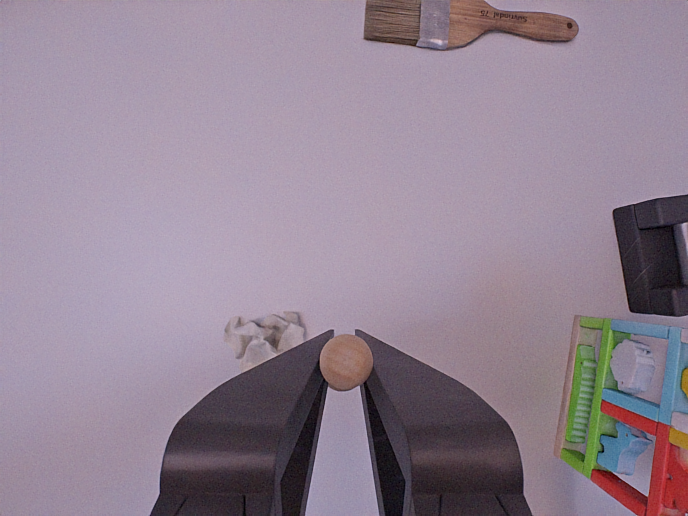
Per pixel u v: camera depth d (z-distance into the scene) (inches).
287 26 15.00
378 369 3.89
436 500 2.53
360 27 15.32
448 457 2.58
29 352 13.25
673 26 16.85
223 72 14.61
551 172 15.77
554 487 14.89
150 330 13.71
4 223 13.44
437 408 3.00
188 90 14.43
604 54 16.40
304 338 14.27
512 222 15.44
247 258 14.24
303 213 14.57
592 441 13.21
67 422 13.23
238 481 2.53
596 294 15.62
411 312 14.76
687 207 13.89
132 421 13.45
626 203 16.04
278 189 14.53
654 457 10.89
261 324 14.00
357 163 14.93
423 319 14.79
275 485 2.57
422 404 3.07
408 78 15.39
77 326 13.47
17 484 12.94
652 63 16.62
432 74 15.51
